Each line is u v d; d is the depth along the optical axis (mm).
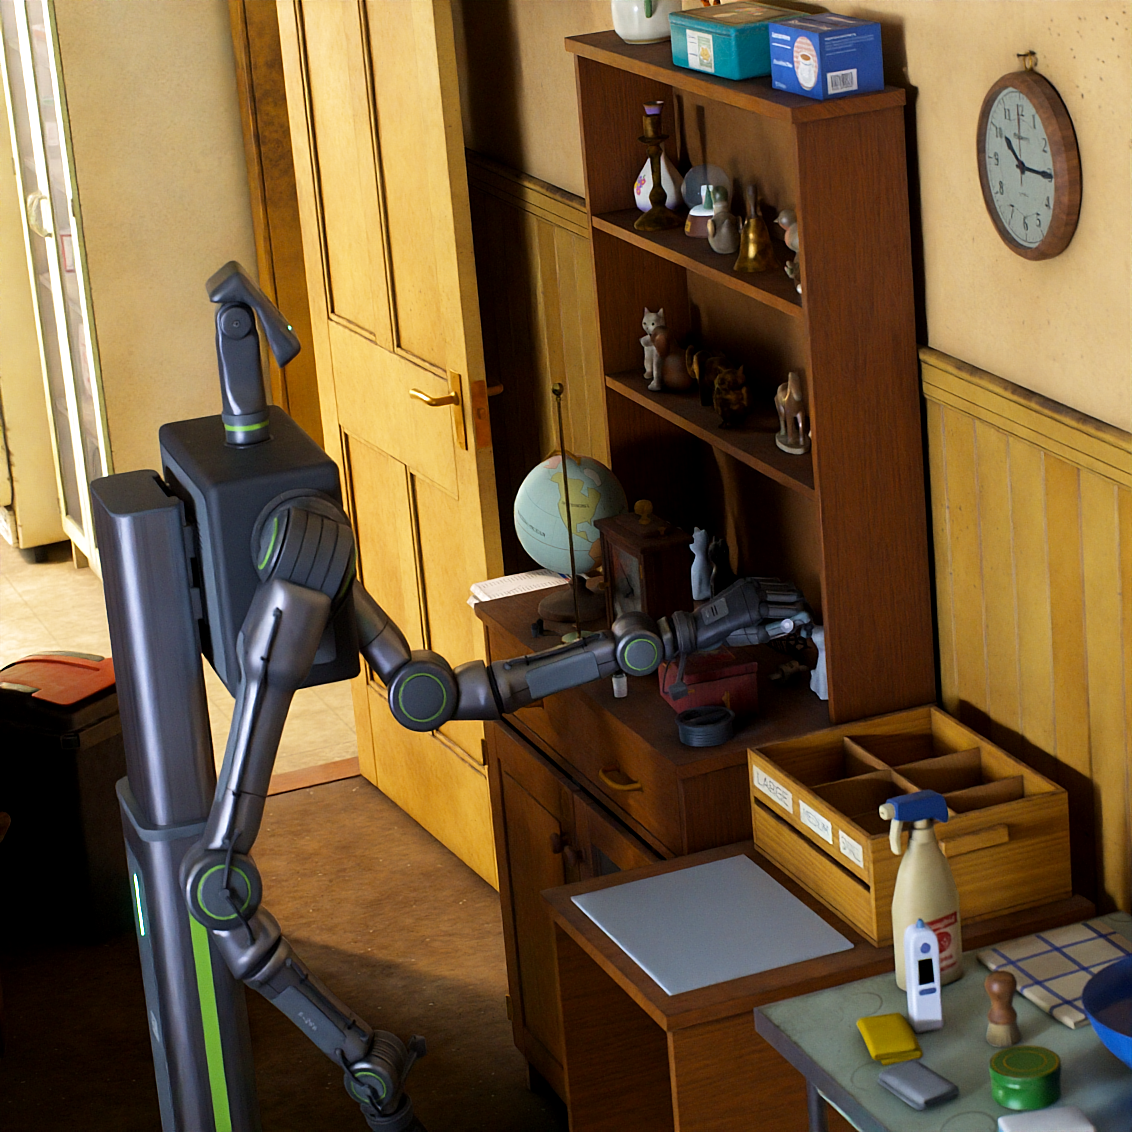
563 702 5202
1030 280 4418
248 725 4259
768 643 5156
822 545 4749
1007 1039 4070
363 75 6383
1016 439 4514
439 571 6563
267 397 8322
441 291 6213
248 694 4256
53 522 8986
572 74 5921
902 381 4731
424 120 6122
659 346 5320
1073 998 4157
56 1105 5879
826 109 4574
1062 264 4326
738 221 5029
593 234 5416
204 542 4389
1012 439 4526
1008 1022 4065
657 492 5571
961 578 4756
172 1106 4640
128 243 8095
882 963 4345
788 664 5010
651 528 5115
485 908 6528
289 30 6737
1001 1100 3926
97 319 8112
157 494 4435
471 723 6562
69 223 8715
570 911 4587
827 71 4582
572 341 6141
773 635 4813
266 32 7983
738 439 5036
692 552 5623
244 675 4257
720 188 5068
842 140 4605
